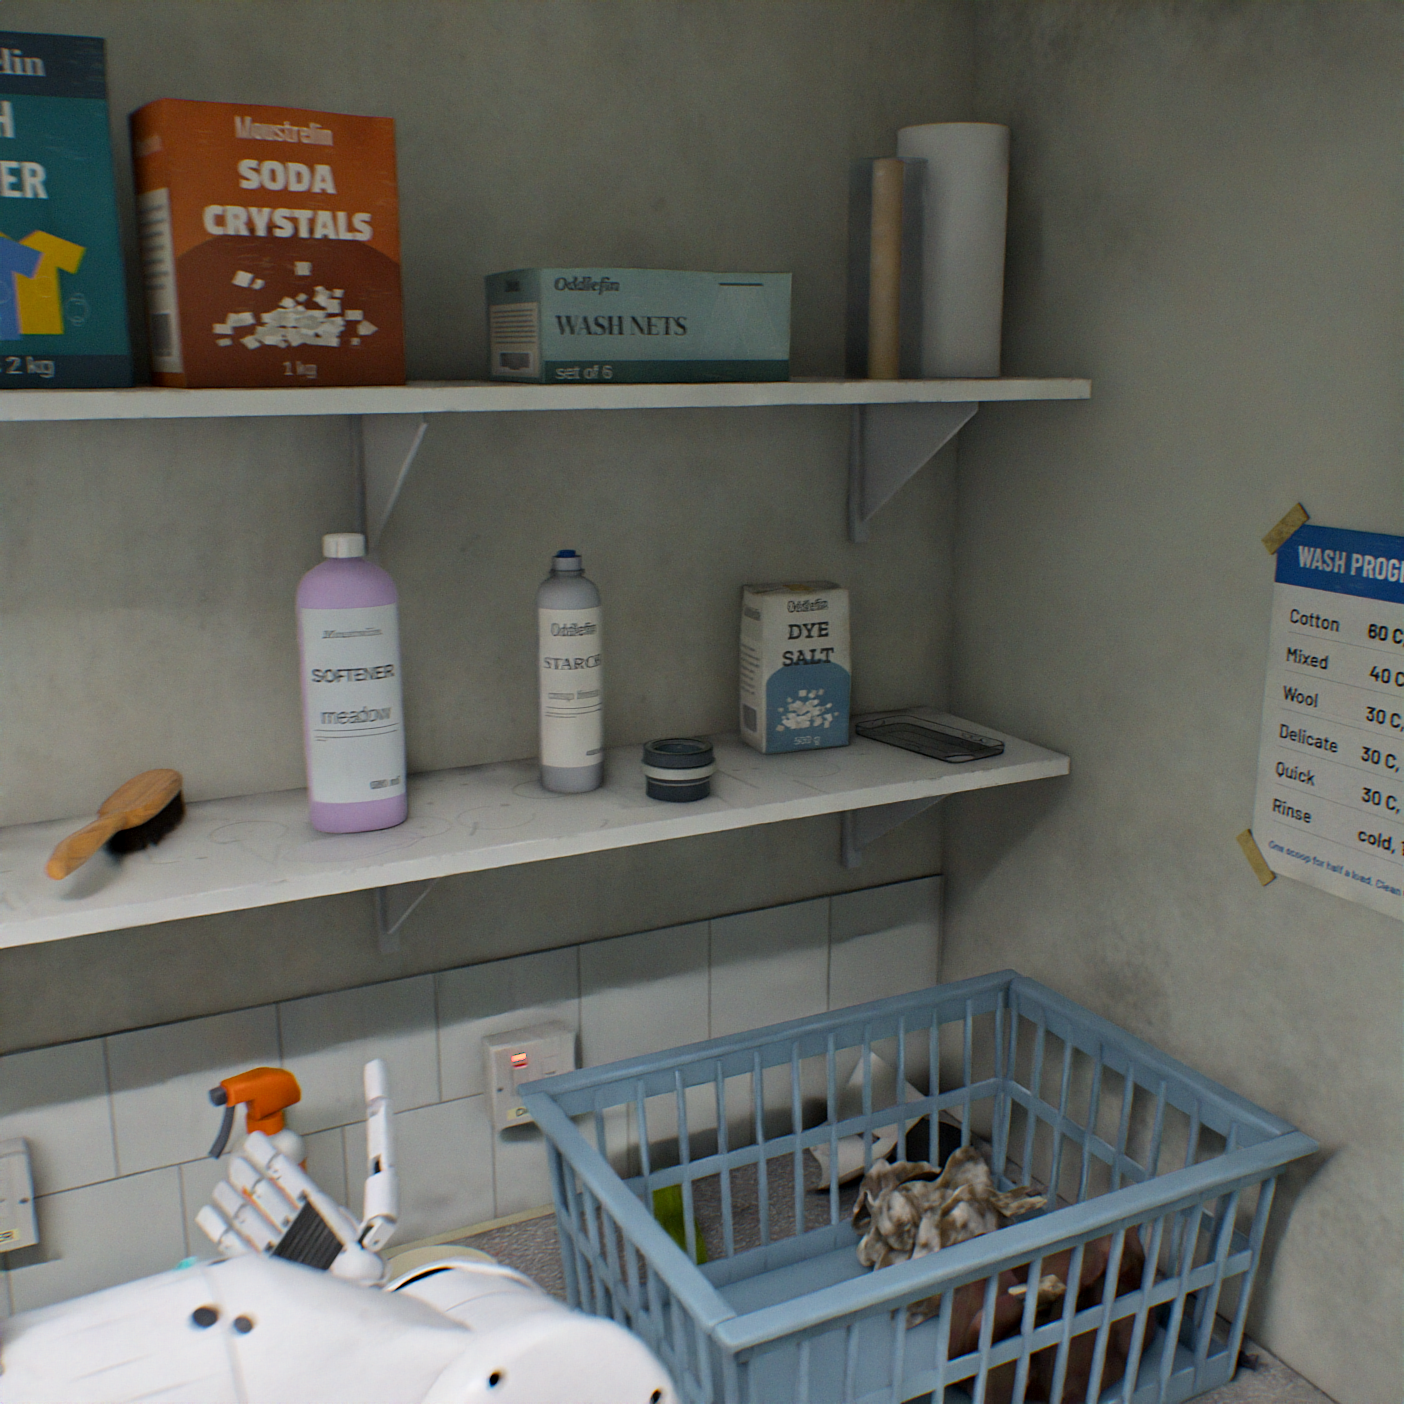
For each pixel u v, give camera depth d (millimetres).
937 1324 1367
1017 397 1335
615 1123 1574
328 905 1388
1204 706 1329
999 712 1592
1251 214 1225
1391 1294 1214
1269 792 1270
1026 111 1455
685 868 1559
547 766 1329
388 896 1385
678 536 1476
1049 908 1552
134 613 1256
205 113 1026
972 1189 1419
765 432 1497
